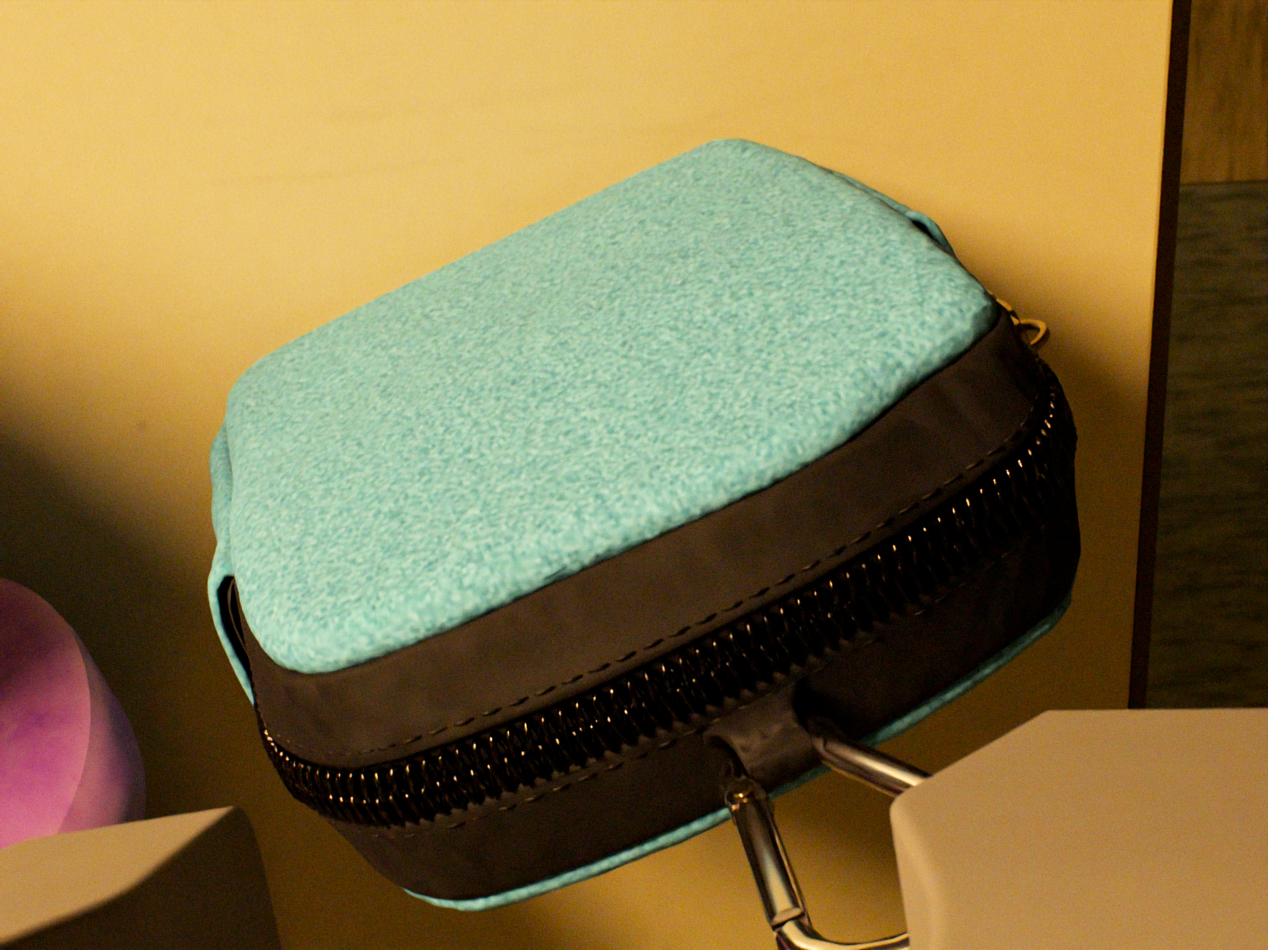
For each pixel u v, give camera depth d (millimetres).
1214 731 110
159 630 355
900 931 398
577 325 287
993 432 259
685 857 385
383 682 253
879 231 282
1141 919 77
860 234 282
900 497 254
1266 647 1275
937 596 257
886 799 390
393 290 338
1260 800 93
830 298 271
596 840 260
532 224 339
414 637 252
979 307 263
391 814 257
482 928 381
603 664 250
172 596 354
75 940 100
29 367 339
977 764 106
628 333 280
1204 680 1272
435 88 341
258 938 127
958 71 357
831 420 253
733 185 315
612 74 346
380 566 259
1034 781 101
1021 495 259
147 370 343
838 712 259
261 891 130
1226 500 1244
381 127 341
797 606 251
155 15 329
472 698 252
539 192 348
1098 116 364
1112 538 386
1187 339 1212
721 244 294
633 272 296
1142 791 97
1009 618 264
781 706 248
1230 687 1277
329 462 283
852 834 391
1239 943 74
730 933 391
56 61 328
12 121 329
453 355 296
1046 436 262
